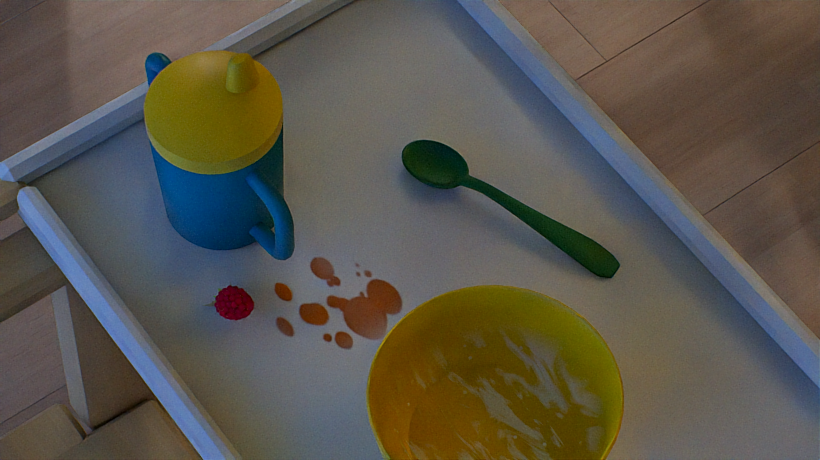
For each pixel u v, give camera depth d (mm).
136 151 1248
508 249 1213
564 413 1153
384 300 1195
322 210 1226
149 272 1205
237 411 1160
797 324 1166
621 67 2217
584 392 1149
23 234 1230
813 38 2236
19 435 1367
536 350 1163
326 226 1221
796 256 2098
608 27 2243
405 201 1229
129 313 1173
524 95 1268
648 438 1151
